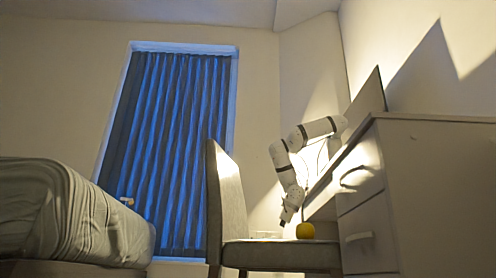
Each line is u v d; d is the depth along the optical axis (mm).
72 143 2142
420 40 1263
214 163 1296
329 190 1187
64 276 910
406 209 672
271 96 2368
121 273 1361
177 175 2121
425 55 1223
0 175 787
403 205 676
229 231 1236
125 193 2047
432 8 1193
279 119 2275
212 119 2336
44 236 766
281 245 1066
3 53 2490
